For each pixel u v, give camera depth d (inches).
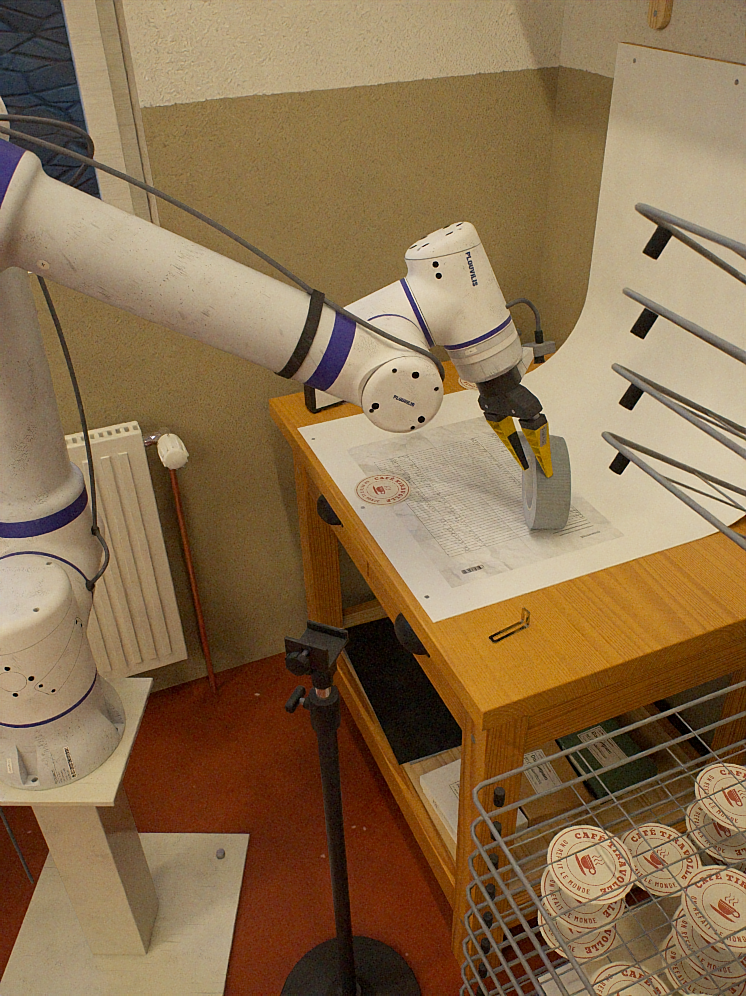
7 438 43.96
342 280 67.20
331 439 61.93
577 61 62.79
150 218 62.57
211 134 57.81
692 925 35.09
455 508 54.53
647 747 66.62
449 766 63.55
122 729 50.09
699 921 35.16
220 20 54.45
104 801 46.60
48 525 47.00
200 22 54.07
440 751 66.45
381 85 60.49
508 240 71.16
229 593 79.34
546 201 70.62
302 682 82.61
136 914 58.69
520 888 41.60
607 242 63.48
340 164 62.31
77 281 35.17
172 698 81.36
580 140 64.70
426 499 55.43
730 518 52.21
